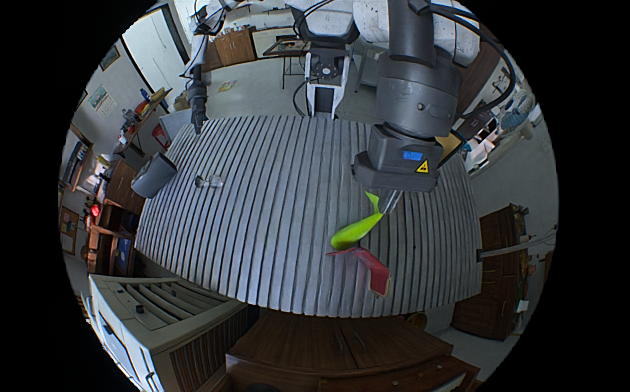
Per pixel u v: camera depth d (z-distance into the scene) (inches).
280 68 88.19
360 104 69.43
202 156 21.50
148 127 45.75
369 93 74.36
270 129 22.84
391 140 5.03
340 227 17.39
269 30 71.22
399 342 16.06
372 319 28.32
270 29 70.34
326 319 29.04
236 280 15.28
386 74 3.69
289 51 48.67
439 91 2.80
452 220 17.22
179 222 17.78
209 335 14.01
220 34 73.17
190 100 15.78
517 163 19.59
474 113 3.51
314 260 16.17
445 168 20.47
